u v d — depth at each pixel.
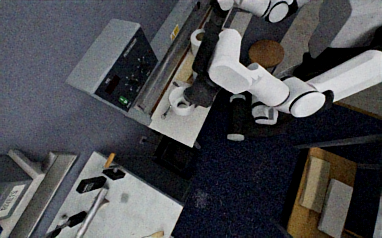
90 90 0.338
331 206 0.977
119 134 0.899
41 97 0.446
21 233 0.510
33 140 0.472
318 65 0.472
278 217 1.219
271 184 1.307
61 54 0.450
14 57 0.354
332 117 1.382
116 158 0.870
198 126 0.710
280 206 1.241
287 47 1.709
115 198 0.634
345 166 1.061
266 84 0.283
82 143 0.666
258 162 1.383
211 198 1.361
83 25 0.473
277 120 1.174
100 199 0.591
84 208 0.644
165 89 0.808
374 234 0.481
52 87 0.464
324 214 0.971
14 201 0.345
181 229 1.324
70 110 0.552
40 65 0.412
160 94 0.807
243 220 1.260
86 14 0.467
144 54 0.452
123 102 0.440
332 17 0.359
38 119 0.463
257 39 1.168
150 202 0.603
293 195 1.248
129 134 1.003
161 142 1.620
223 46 0.241
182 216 1.356
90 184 0.572
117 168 0.626
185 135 0.708
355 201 1.145
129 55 0.397
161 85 0.730
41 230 0.633
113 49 0.368
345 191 0.990
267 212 1.245
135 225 0.586
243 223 1.253
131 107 0.546
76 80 0.357
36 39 0.380
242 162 1.409
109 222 0.607
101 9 0.503
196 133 0.701
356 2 0.284
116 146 0.920
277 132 1.278
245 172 1.377
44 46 0.402
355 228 1.090
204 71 0.303
